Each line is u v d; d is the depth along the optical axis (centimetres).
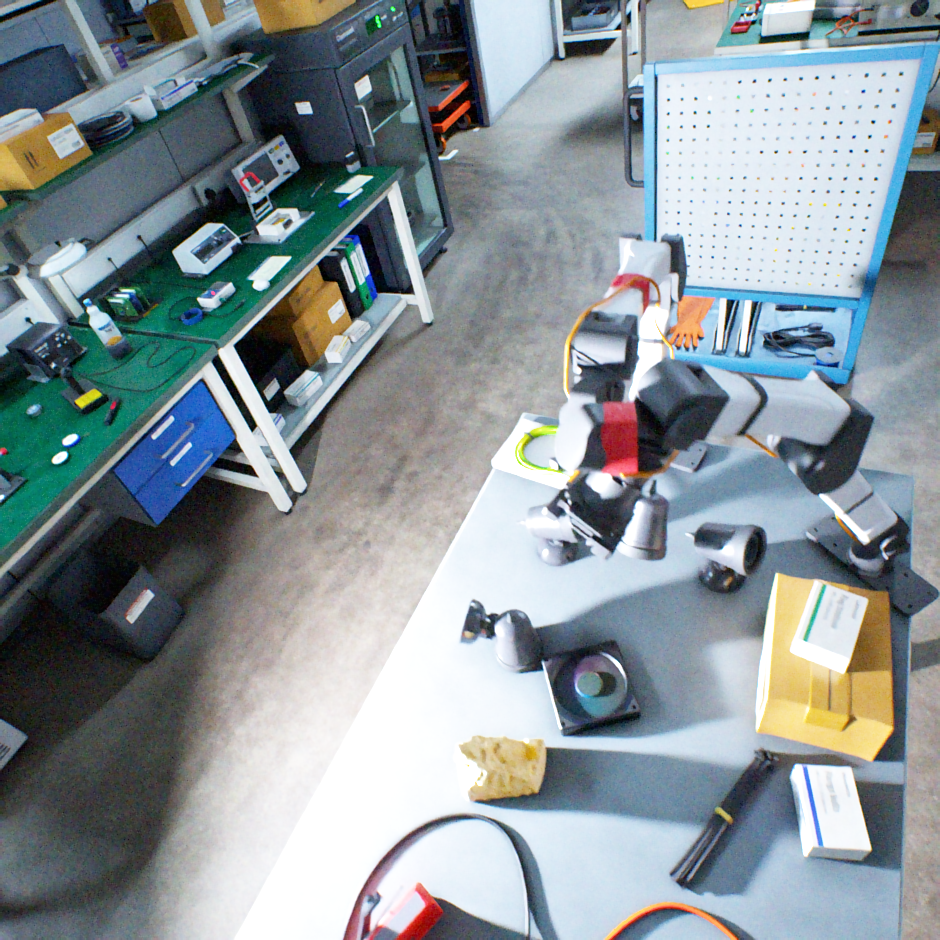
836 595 87.7
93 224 237.0
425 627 113.9
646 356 112.8
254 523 251.0
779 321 252.6
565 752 94.8
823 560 107.6
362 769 98.9
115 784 188.4
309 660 204.7
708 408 66.5
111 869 172.0
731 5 592.8
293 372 274.3
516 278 335.7
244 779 182.1
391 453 263.0
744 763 89.0
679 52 529.7
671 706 96.3
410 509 240.2
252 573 233.9
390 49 284.4
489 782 89.6
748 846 82.2
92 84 243.3
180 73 248.8
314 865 90.8
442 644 111.0
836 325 244.6
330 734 186.5
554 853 86.1
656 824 86.0
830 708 81.2
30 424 188.6
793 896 77.8
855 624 84.4
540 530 112.4
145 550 252.6
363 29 266.4
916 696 162.4
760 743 90.3
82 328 224.5
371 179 265.1
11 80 214.4
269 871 164.2
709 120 186.9
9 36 627.3
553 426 138.5
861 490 86.0
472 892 84.8
